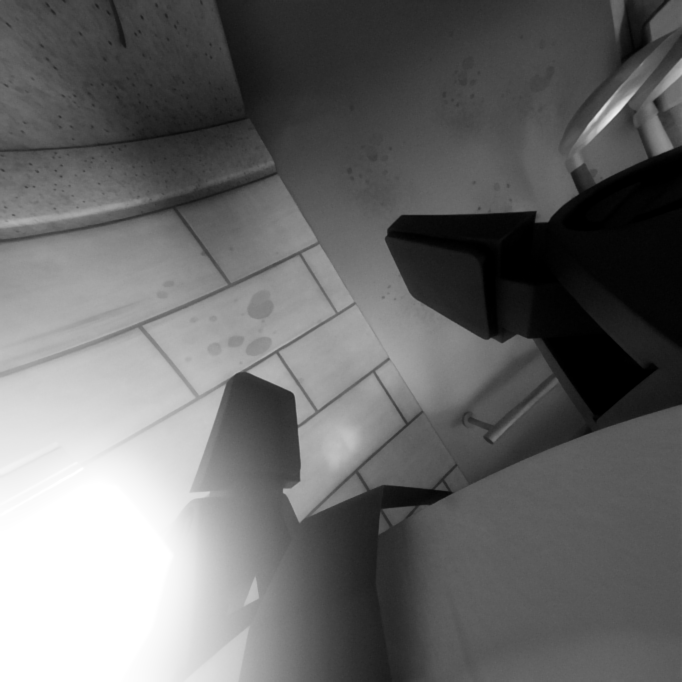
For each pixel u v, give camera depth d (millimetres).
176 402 204
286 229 242
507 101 336
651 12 401
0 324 184
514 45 339
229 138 222
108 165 197
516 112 339
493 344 311
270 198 240
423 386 276
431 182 298
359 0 280
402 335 273
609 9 381
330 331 248
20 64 162
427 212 294
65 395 188
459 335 296
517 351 321
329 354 246
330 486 237
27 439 183
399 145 287
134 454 195
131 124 196
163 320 206
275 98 247
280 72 251
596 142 376
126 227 205
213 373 213
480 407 297
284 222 242
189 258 215
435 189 299
